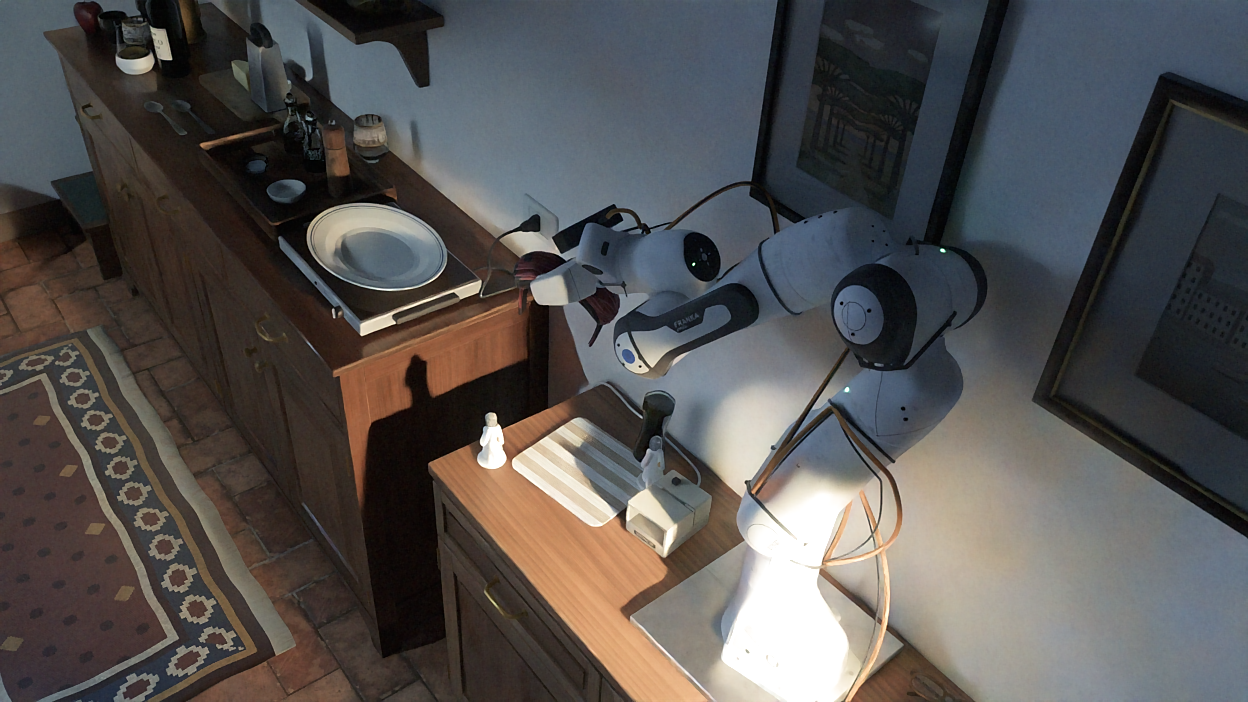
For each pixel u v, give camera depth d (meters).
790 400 1.671
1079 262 1.169
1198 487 1.133
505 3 1.926
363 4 2.141
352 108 2.683
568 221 2.024
